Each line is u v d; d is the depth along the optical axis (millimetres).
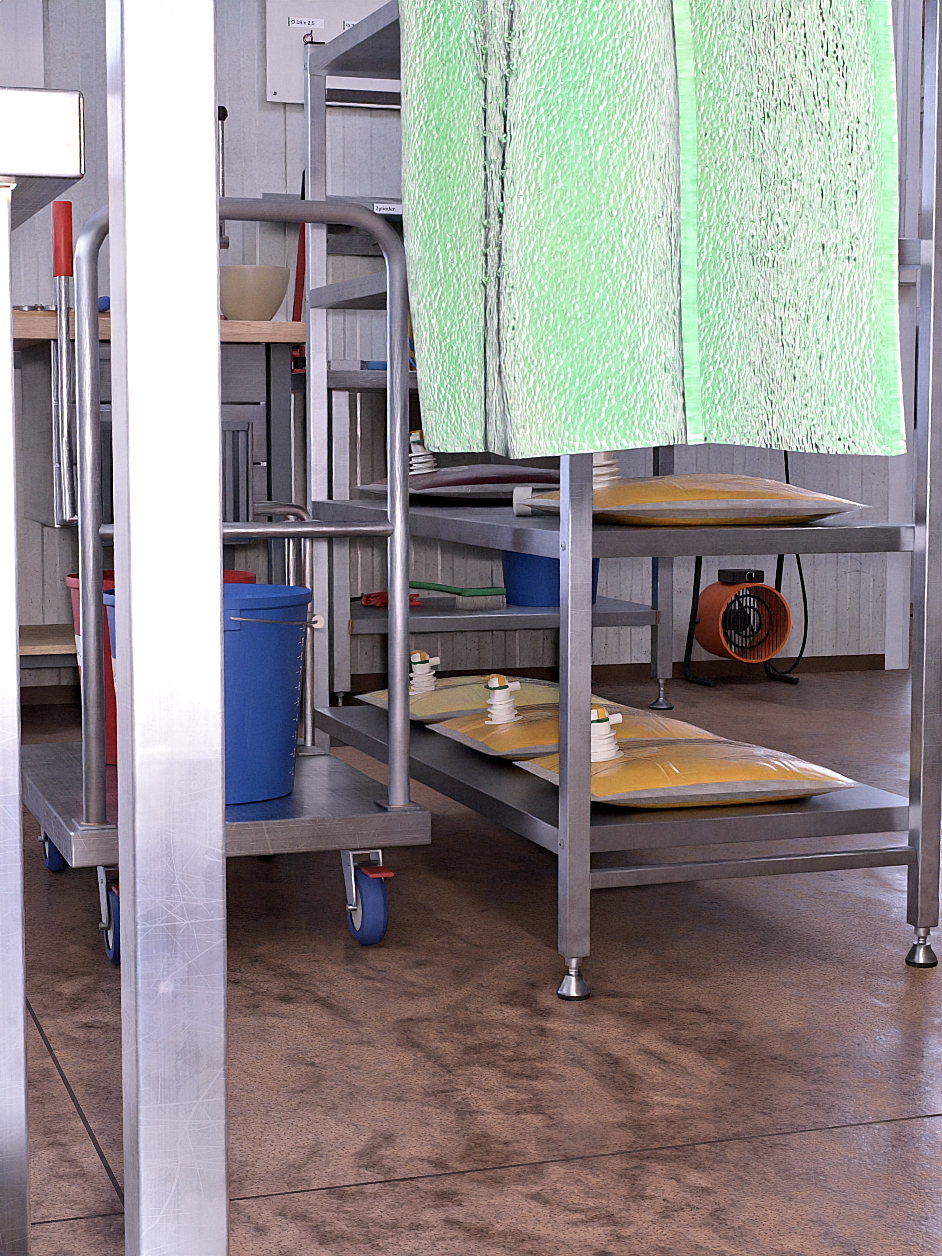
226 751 2699
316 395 3492
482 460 5426
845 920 2862
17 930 998
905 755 4317
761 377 665
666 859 3268
